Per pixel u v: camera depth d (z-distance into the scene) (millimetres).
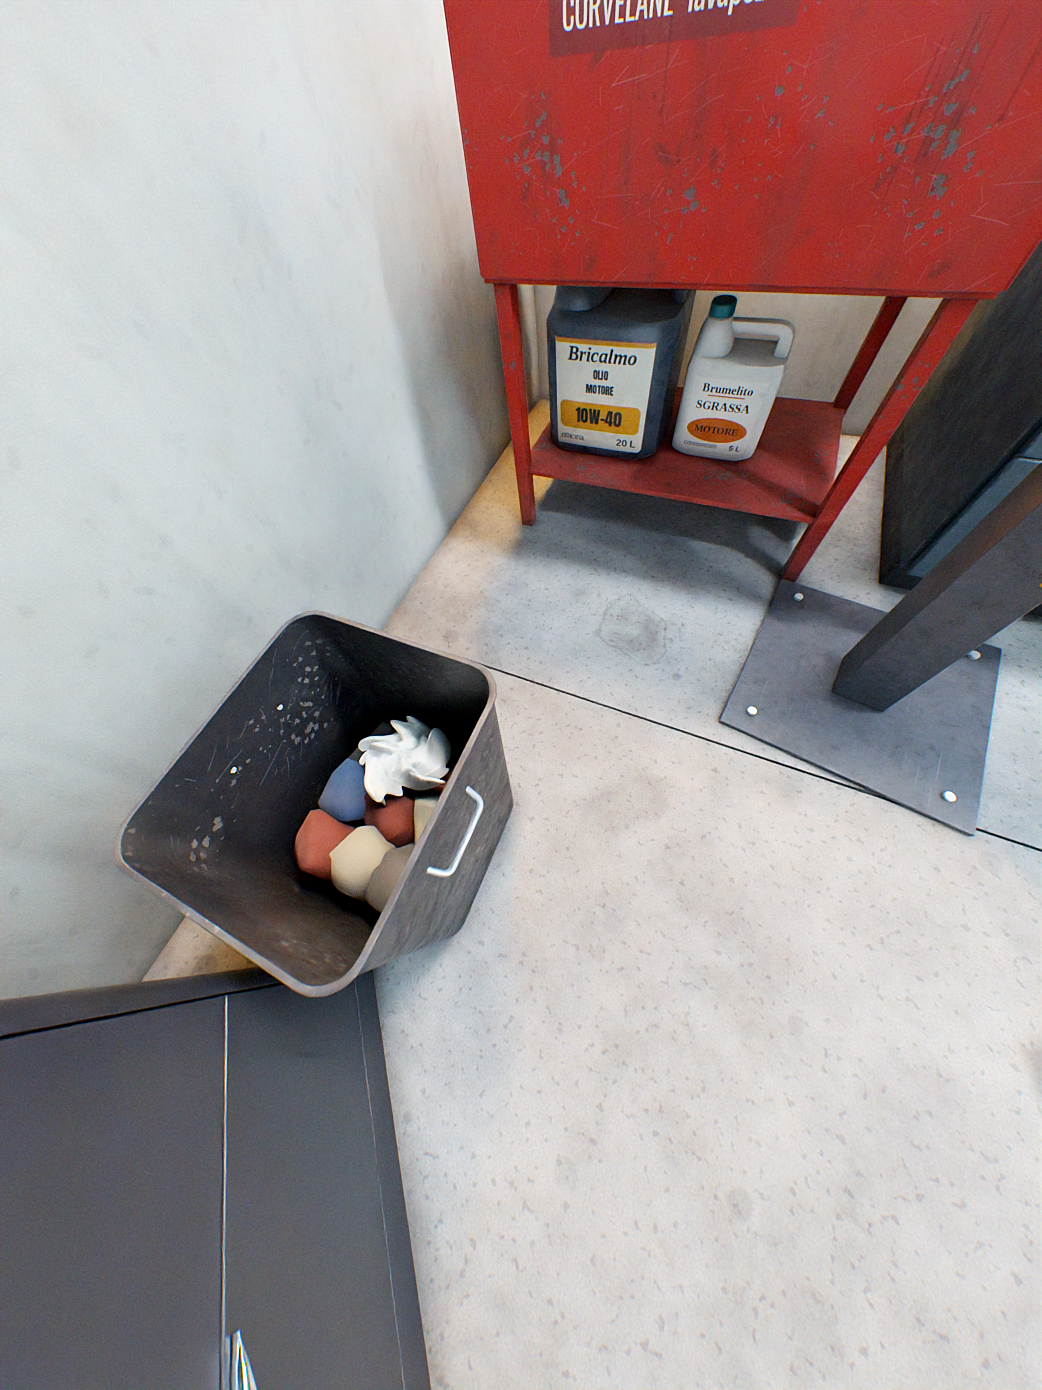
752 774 908
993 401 847
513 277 820
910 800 837
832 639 1030
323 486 894
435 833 478
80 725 627
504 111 651
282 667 619
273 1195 439
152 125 514
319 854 664
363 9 691
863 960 734
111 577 609
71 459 535
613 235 714
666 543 1262
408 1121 699
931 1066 661
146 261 544
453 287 1075
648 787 919
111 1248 300
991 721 894
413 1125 696
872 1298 561
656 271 729
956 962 718
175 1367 312
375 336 902
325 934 538
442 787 708
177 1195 353
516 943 805
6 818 581
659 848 858
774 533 1233
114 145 491
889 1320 551
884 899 773
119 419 566
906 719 915
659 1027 721
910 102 512
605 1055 711
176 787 525
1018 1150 609
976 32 464
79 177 474
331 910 652
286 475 810
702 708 994
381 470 1034
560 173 680
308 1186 486
